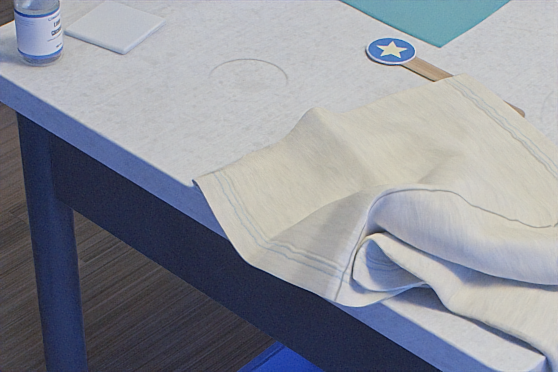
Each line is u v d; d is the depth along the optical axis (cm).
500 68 112.6
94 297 205.0
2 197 221.4
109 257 211.7
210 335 200.1
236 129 104.9
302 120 103.0
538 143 104.2
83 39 113.0
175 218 109.4
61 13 116.2
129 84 108.8
